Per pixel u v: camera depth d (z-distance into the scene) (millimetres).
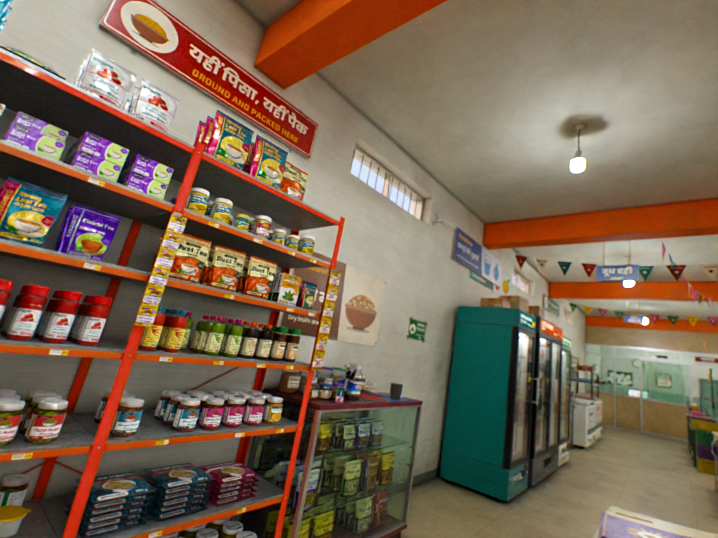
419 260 3375
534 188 3576
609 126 2556
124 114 1187
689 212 3358
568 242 4081
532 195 3724
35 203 1038
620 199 3549
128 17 1547
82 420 1287
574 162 2522
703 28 1750
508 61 2132
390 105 2663
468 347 3645
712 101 2202
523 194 3730
